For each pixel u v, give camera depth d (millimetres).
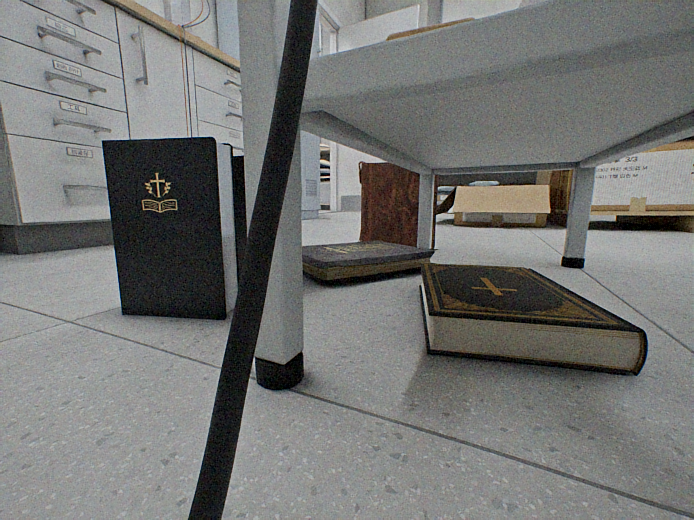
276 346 232
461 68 157
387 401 223
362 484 157
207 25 1977
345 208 3827
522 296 329
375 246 697
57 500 152
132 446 183
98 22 937
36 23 818
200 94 1267
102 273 627
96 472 166
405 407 216
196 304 379
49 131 850
